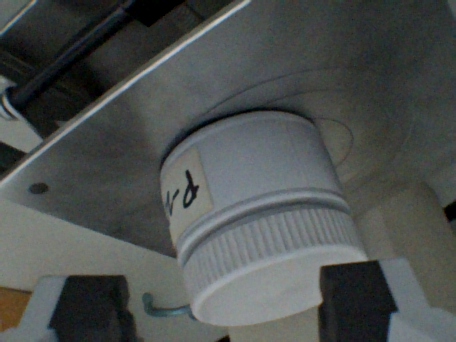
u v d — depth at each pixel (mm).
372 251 308
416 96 223
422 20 184
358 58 194
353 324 82
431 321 77
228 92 193
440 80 217
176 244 204
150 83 179
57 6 240
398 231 327
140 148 206
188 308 595
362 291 86
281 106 206
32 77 218
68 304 87
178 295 572
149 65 174
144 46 276
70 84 282
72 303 87
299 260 180
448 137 258
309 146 202
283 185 187
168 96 186
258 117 201
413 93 220
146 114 191
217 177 192
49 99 254
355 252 187
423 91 221
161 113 193
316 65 192
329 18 174
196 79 183
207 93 190
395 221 332
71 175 209
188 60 175
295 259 178
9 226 387
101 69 281
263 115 202
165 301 578
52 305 87
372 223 313
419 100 226
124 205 236
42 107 246
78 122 186
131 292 537
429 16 183
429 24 187
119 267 485
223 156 194
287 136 199
